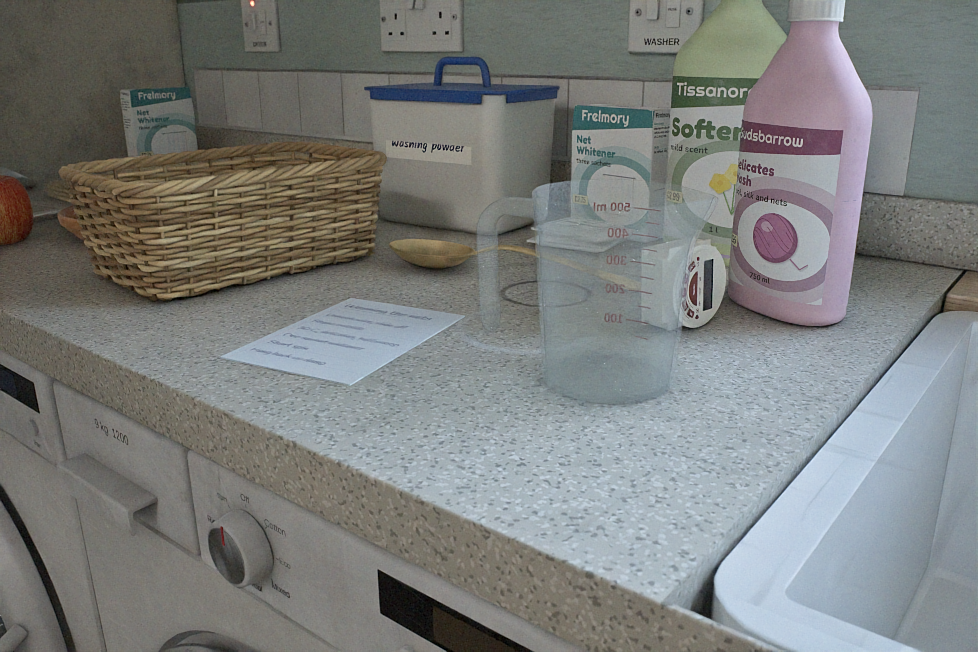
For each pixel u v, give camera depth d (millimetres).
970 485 676
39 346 610
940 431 607
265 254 701
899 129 764
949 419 636
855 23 770
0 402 826
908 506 549
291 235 713
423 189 910
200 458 591
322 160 845
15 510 926
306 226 723
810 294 587
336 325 603
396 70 1147
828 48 556
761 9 701
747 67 698
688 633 298
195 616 672
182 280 657
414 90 871
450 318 617
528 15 992
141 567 716
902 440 481
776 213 593
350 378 507
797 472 421
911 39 744
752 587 328
